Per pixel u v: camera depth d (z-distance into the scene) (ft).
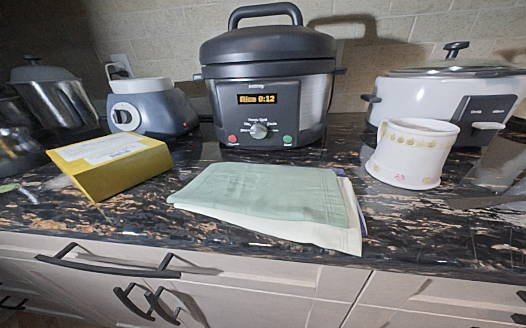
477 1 1.596
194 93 2.411
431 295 0.853
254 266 0.928
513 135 1.390
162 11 1.950
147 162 1.028
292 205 0.743
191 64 2.211
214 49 1.003
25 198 0.948
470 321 0.893
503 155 1.120
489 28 1.683
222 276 0.990
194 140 1.621
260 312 1.302
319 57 1.014
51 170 1.223
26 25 2.217
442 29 1.729
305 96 1.100
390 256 0.575
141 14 1.992
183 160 1.266
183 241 0.676
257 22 1.892
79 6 2.028
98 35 2.170
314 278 0.914
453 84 1.008
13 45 2.380
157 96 1.478
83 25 2.131
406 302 0.873
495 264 0.538
